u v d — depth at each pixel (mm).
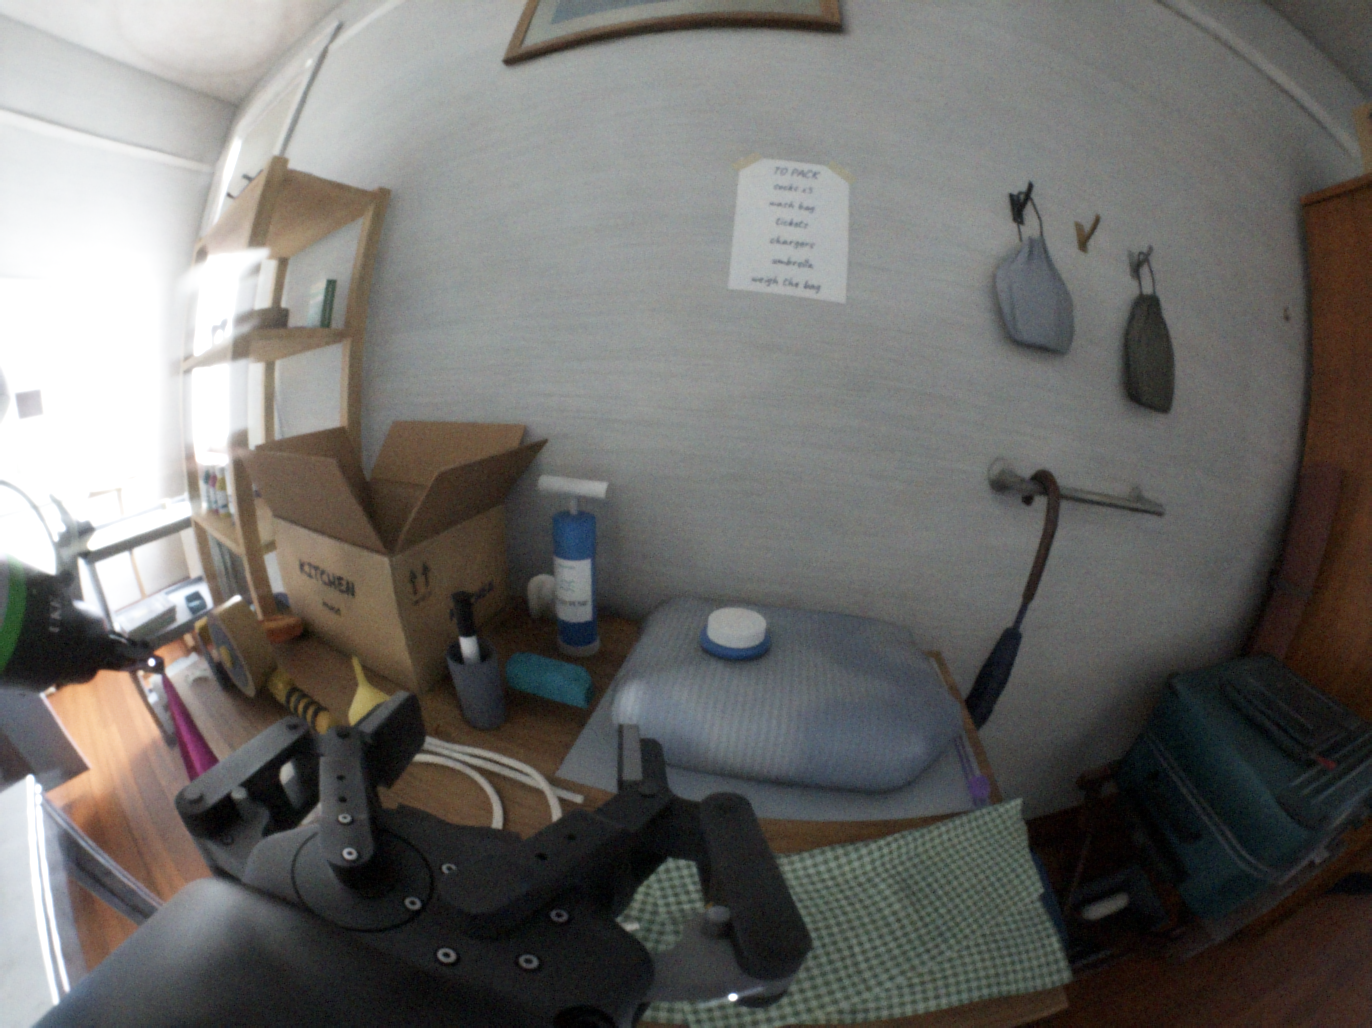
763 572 627
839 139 469
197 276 384
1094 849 529
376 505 633
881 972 133
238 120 604
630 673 389
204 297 890
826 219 506
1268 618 297
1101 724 563
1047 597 550
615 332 593
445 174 576
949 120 415
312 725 270
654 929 191
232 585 953
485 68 506
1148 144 280
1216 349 350
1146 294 373
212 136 587
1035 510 531
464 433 635
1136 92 239
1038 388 494
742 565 631
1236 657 423
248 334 370
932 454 550
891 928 172
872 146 461
